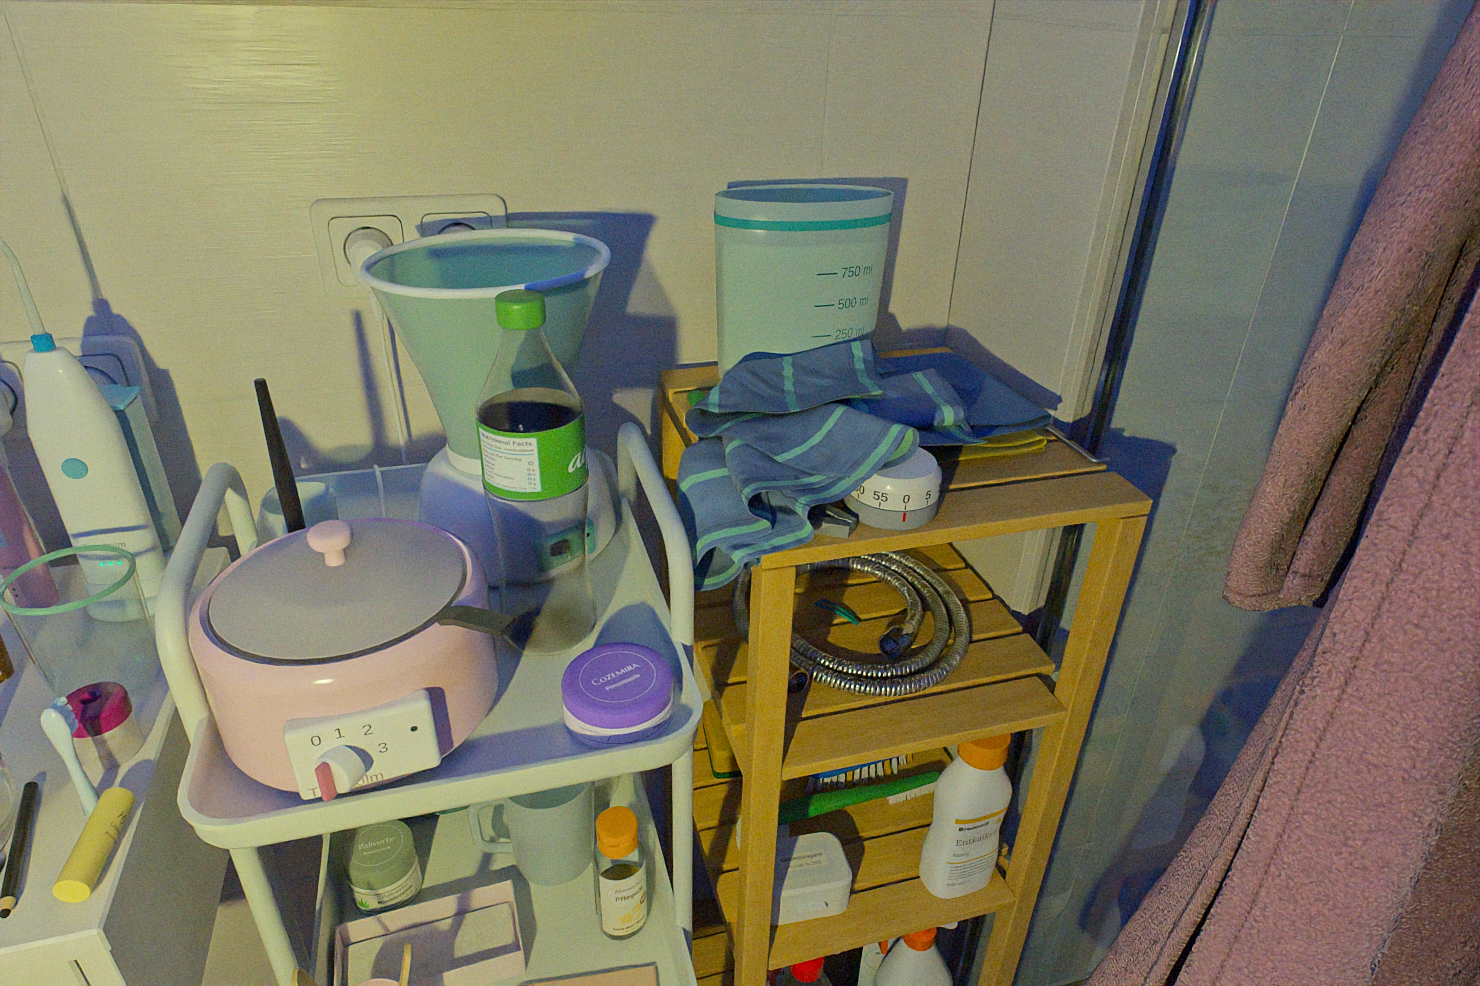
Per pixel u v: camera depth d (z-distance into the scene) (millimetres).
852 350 794
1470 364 329
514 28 715
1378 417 432
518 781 526
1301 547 474
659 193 808
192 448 802
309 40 682
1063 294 765
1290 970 434
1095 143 705
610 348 865
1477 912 478
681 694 605
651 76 760
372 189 742
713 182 816
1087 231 726
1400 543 364
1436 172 331
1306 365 407
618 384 885
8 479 679
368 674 485
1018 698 781
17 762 586
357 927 805
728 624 858
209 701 517
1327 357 389
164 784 621
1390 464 425
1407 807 386
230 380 783
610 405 893
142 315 740
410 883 842
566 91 747
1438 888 483
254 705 484
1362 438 438
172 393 775
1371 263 360
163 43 658
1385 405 428
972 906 880
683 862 731
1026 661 823
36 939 482
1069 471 712
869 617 880
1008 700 778
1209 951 462
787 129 812
